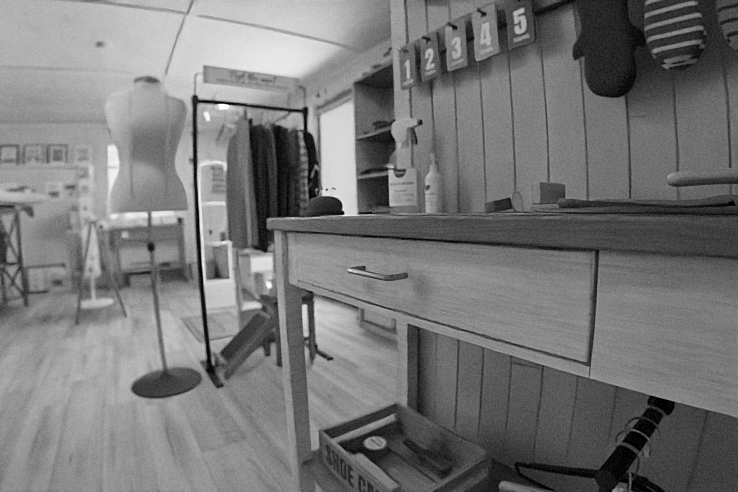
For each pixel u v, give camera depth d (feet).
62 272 14.036
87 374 6.080
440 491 2.193
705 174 0.790
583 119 2.199
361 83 8.660
